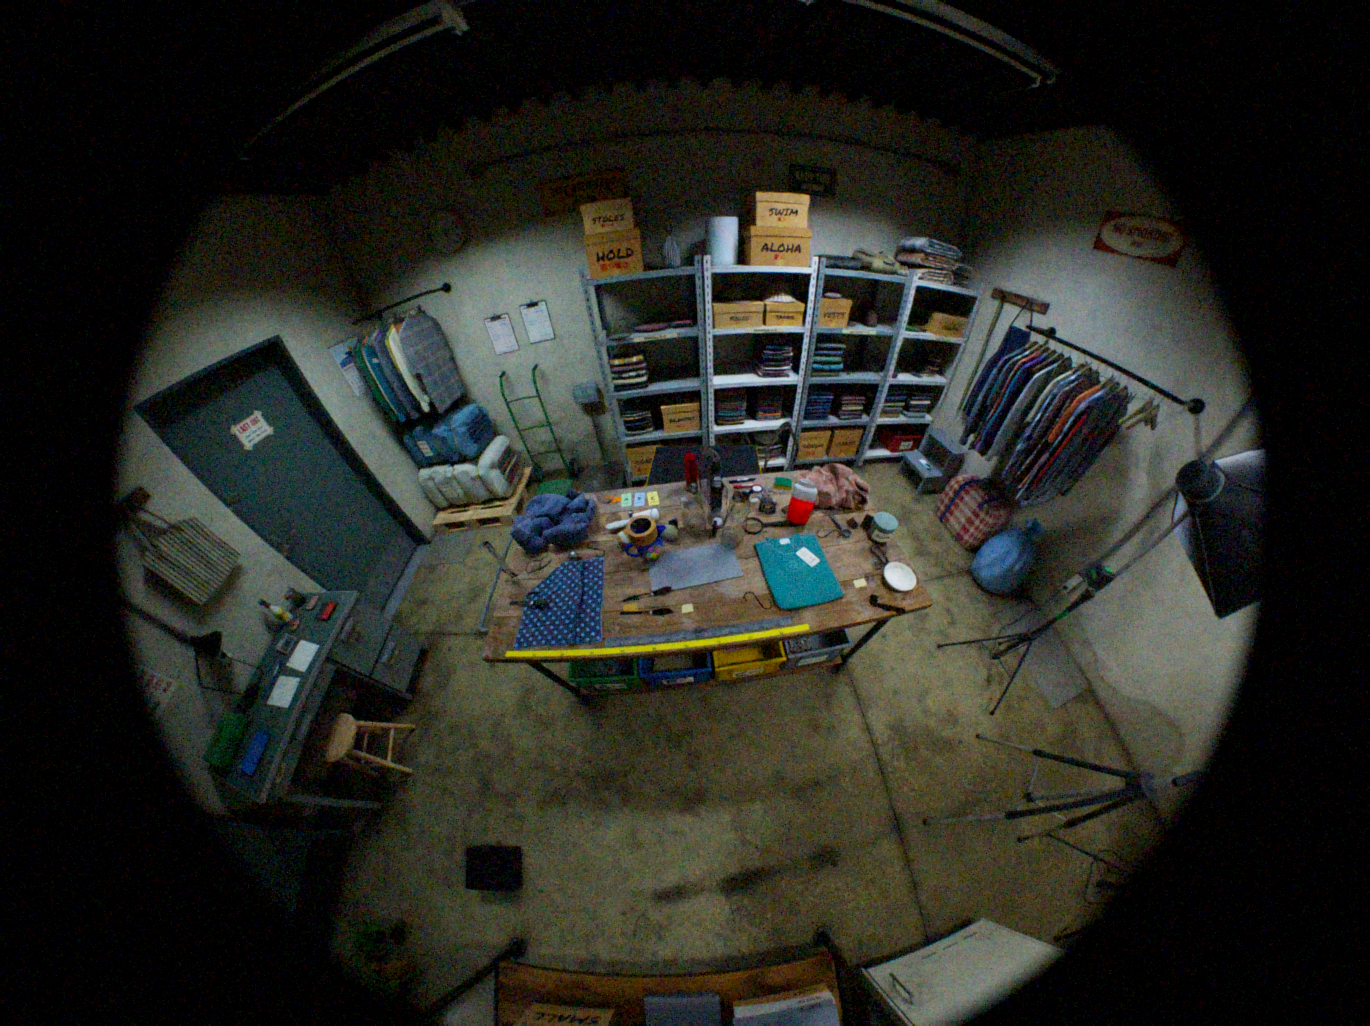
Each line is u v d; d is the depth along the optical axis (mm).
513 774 1225
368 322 1700
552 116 1110
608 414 2711
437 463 2318
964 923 576
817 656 1356
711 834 1046
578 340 2209
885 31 520
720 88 1083
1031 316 1329
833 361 2108
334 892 596
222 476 834
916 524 2265
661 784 1217
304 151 600
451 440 2124
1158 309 617
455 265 1638
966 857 774
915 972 431
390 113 678
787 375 2194
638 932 748
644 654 877
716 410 2402
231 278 664
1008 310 1505
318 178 817
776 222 1438
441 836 955
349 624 1126
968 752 1107
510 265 1729
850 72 813
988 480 2008
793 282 2004
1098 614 1132
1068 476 1210
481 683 1575
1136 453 893
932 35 406
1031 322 1346
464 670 1628
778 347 2025
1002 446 1467
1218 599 324
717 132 1271
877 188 1495
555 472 3087
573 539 1177
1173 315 558
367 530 1878
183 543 572
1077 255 916
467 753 1278
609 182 1453
